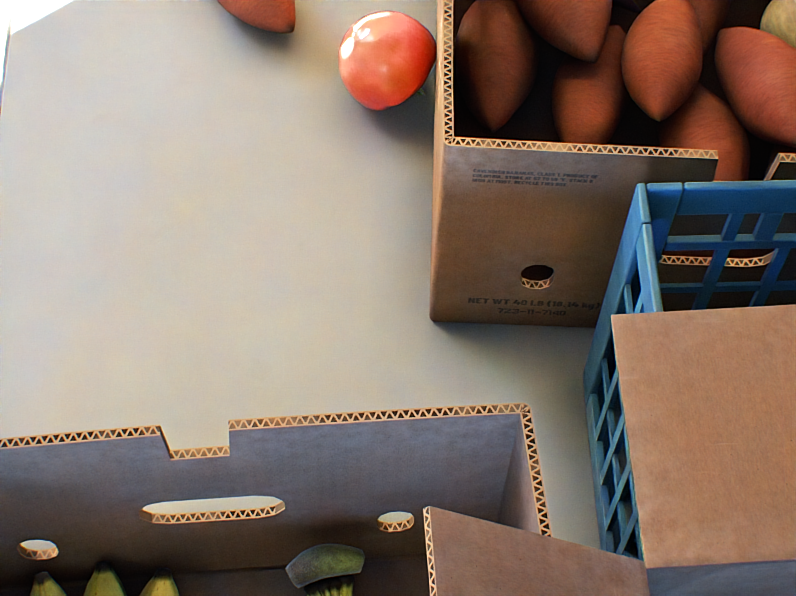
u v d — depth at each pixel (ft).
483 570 2.212
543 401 3.704
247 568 3.444
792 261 3.472
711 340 2.744
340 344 3.766
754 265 3.495
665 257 3.506
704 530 2.536
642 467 2.600
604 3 3.817
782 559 2.510
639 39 3.808
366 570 3.440
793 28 3.856
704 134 3.766
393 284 3.849
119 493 3.017
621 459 3.637
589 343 3.782
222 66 4.160
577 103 3.837
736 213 3.064
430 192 3.981
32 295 3.813
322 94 4.122
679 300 3.650
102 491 3.001
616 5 4.087
